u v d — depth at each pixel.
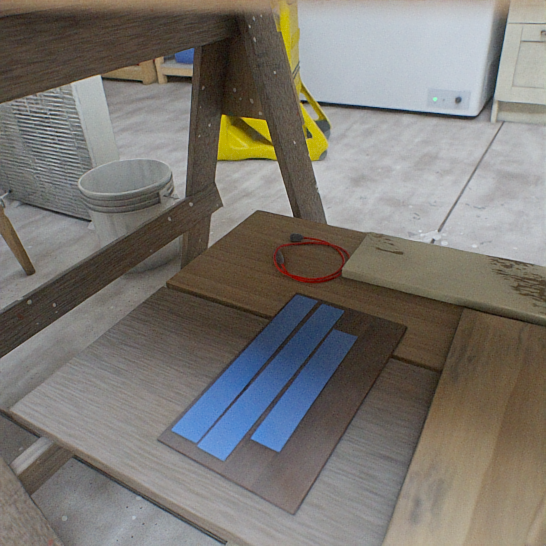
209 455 0.527
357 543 0.446
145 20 0.713
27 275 1.328
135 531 0.726
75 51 0.630
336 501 0.481
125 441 0.552
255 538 0.455
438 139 2.035
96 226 1.269
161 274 1.298
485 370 0.590
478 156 1.861
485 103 2.292
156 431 0.562
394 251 0.821
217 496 0.492
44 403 0.605
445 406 0.548
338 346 0.656
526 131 2.063
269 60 0.906
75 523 0.740
